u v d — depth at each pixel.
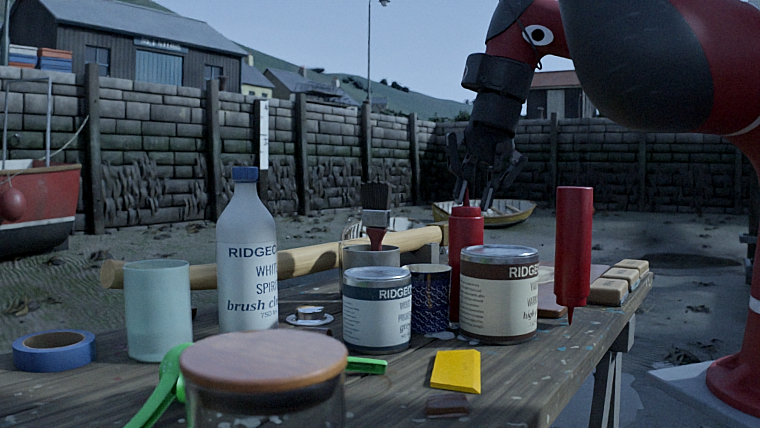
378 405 0.560
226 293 0.721
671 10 0.423
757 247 0.516
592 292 0.984
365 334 0.718
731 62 0.440
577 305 0.835
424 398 0.579
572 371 0.658
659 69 0.427
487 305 0.761
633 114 0.457
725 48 0.435
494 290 0.756
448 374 0.634
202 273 0.816
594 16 0.448
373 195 0.968
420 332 0.818
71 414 0.496
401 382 0.625
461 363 0.671
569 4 0.472
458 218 0.872
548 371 0.656
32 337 0.651
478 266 0.765
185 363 0.301
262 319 0.730
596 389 1.013
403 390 0.601
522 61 0.849
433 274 0.807
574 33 0.472
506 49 0.848
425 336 0.806
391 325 0.721
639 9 0.427
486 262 0.758
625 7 0.431
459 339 0.791
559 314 0.899
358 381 0.627
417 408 0.554
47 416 0.485
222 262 0.722
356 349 0.726
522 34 0.841
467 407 0.537
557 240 0.844
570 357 0.705
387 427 0.509
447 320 0.832
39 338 0.661
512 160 0.895
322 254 1.053
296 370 0.298
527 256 0.763
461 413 0.536
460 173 0.880
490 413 0.540
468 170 0.876
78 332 0.683
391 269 0.787
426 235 1.392
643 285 1.169
